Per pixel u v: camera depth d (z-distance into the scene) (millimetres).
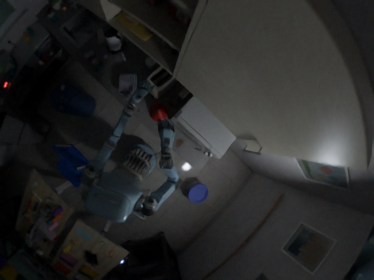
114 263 1158
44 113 1537
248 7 180
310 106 261
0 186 1077
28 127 1085
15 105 992
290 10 133
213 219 2294
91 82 1737
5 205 1183
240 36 256
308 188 1209
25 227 854
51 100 1067
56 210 963
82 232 1072
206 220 2277
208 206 2270
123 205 475
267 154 1419
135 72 1106
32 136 1221
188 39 379
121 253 1182
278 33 188
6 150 1079
